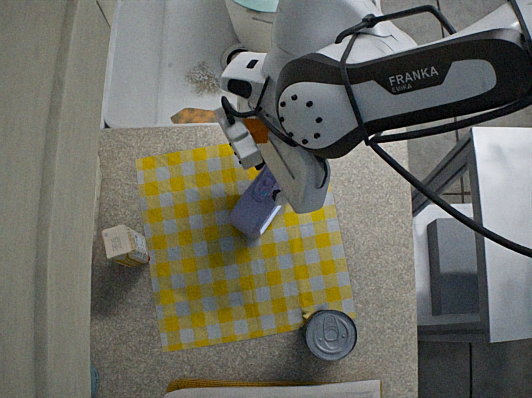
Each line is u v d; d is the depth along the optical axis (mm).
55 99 287
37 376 255
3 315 227
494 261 942
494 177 976
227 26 1315
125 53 1030
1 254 229
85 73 323
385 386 797
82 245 321
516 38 381
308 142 516
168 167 872
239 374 804
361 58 509
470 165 1020
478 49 395
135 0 1080
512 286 932
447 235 1500
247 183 865
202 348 812
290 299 826
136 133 886
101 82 356
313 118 496
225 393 730
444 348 1677
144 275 836
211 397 728
